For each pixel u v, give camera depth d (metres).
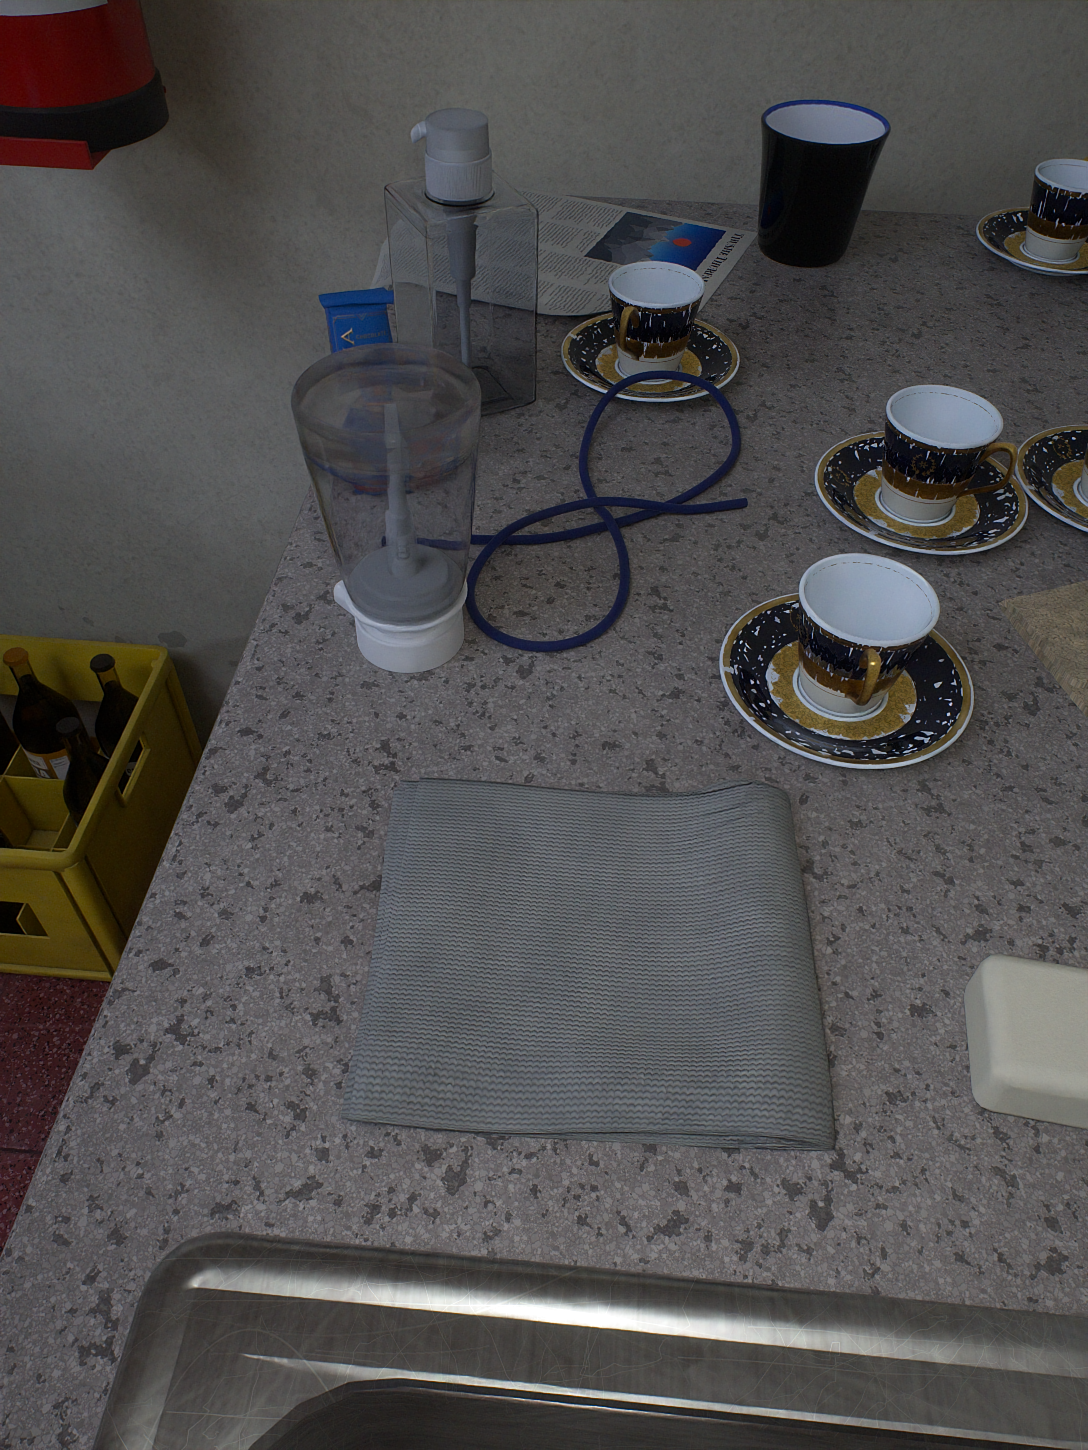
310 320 1.099
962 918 0.442
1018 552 0.607
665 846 0.455
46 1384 0.325
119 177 1.010
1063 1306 0.344
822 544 0.609
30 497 1.300
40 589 1.412
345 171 0.988
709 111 0.926
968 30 0.867
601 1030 0.399
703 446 0.675
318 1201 0.362
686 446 0.675
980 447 0.571
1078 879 0.456
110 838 1.302
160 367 1.154
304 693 0.523
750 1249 0.354
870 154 0.782
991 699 0.528
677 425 0.691
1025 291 0.826
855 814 0.478
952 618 0.568
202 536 1.322
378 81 0.931
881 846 0.466
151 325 1.119
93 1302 0.340
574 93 0.924
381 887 0.443
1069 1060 0.366
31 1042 1.352
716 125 0.933
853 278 0.837
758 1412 0.321
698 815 0.460
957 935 0.436
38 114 0.811
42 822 1.545
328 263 1.054
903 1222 0.360
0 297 1.111
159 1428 0.316
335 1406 0.327
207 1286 0.341
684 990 0.410
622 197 0.984
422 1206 0.361
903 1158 0.375
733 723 0.514
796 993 0.401
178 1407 0.319
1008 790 0.489
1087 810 0.481
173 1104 0.384
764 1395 0.324
